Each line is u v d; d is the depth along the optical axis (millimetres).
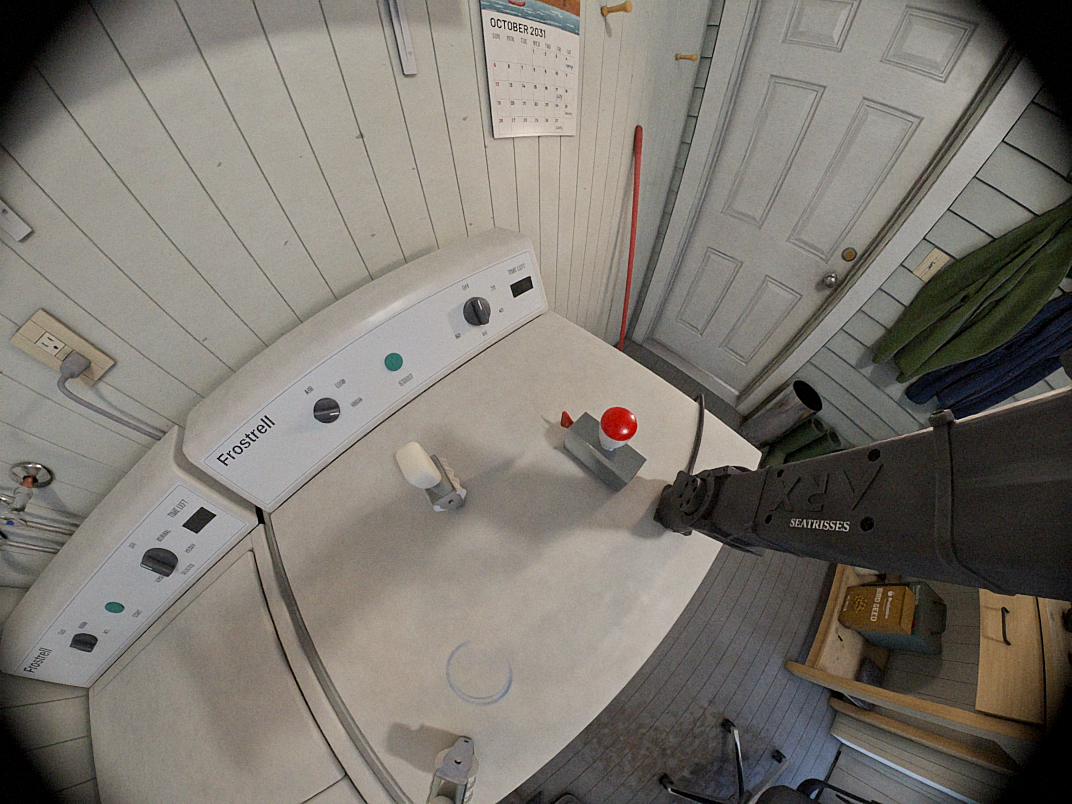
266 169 196
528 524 298
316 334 291
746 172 708
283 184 224
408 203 379
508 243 411
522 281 458
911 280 405
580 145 512
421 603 246
